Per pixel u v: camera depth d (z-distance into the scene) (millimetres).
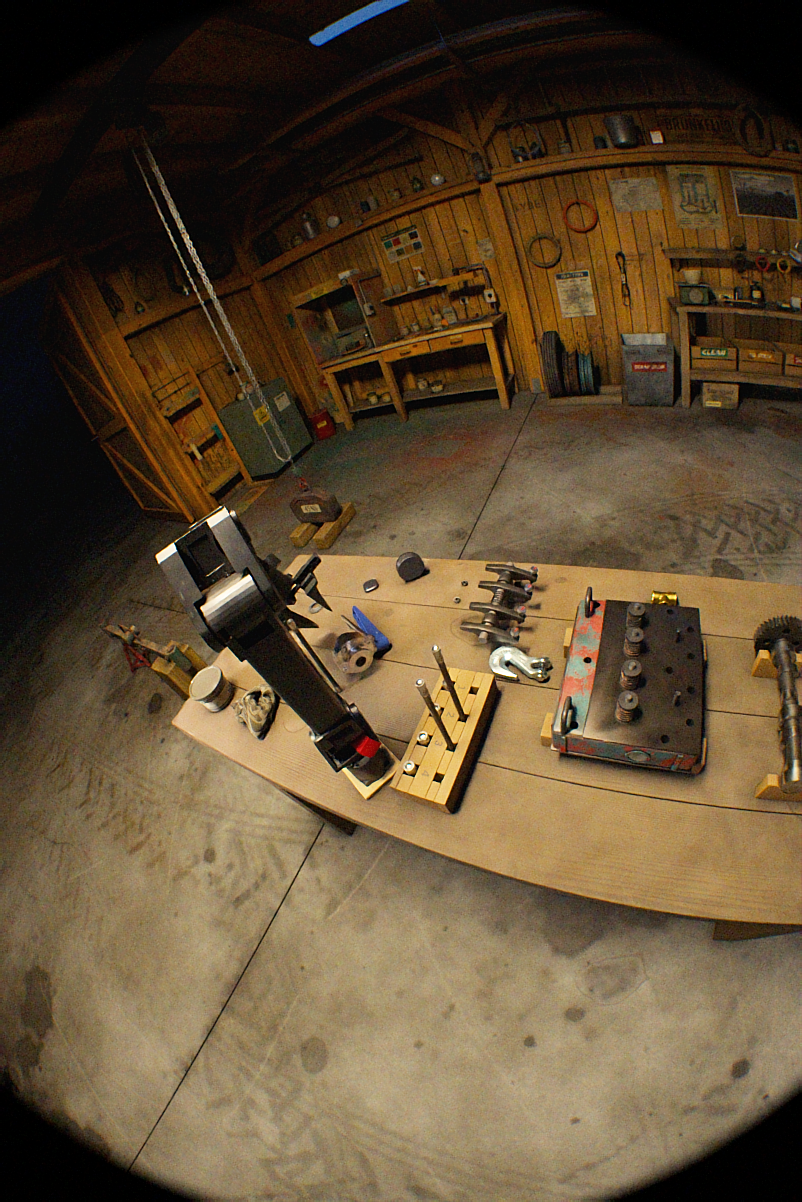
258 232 3306
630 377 2810
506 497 2536
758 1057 389
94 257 2327
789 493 1721
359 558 1083
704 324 2558
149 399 3072
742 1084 351
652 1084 480
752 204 1530
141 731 2088
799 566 1404
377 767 600
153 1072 725
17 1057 632
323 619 952
